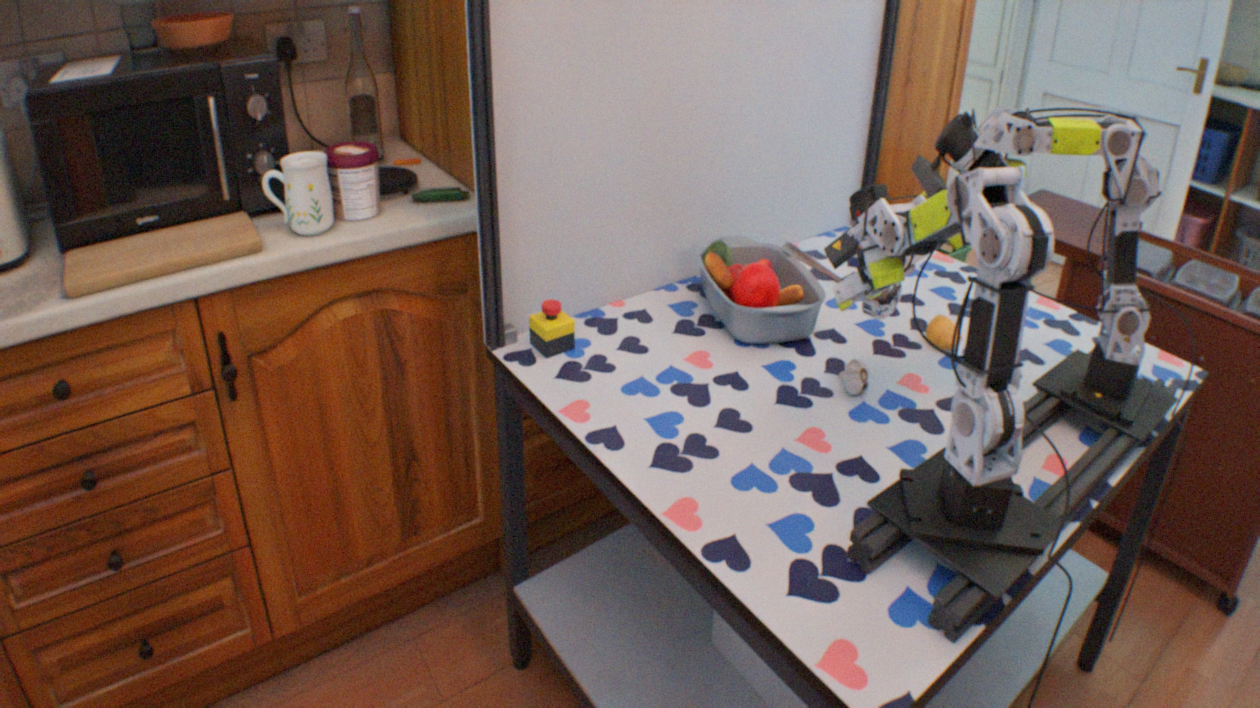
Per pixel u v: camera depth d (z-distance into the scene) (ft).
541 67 4.352
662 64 4.901
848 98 6.245
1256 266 12.288
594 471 3.932
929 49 7.575
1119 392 4.019
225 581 4.855
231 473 4.625
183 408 4.312
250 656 5.365
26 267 4.086
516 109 4.339
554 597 5.304
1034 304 5.533
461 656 5.822
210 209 4.587
